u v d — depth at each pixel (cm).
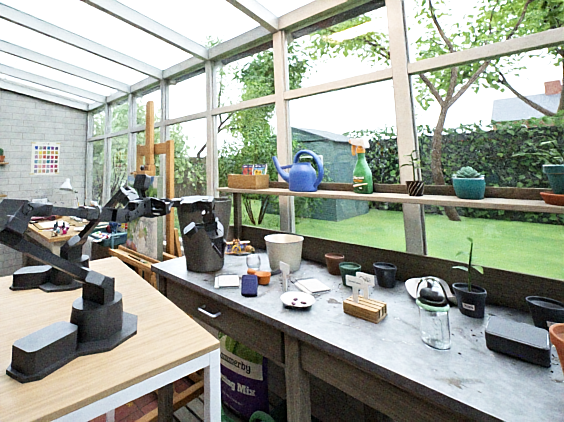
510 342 71.0
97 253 352.8
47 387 61.2
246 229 176.8
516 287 93.6
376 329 83.3
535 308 81.0
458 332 81.3
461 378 64.1
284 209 168.4
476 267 89.4
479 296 87.8
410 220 122.9
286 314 92.8
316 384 146.1
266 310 95.7
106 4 175.2
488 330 74.2
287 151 171.6
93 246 229.4
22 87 360.0
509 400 58.1
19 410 55.6
